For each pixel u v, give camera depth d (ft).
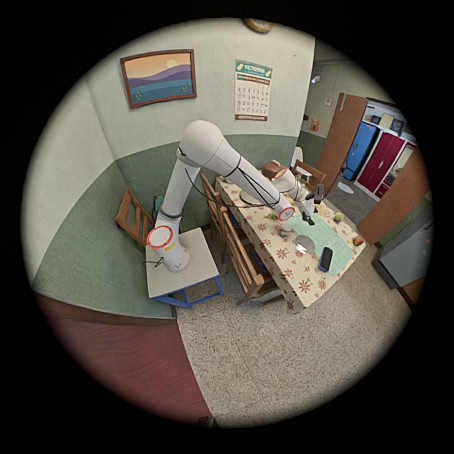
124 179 2.612
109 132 1.713
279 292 3.602
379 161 6.150
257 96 2.330
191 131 0.781
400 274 2.282
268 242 2.104
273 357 2.252
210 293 3.663
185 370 2.014
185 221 3.770
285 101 2.583
